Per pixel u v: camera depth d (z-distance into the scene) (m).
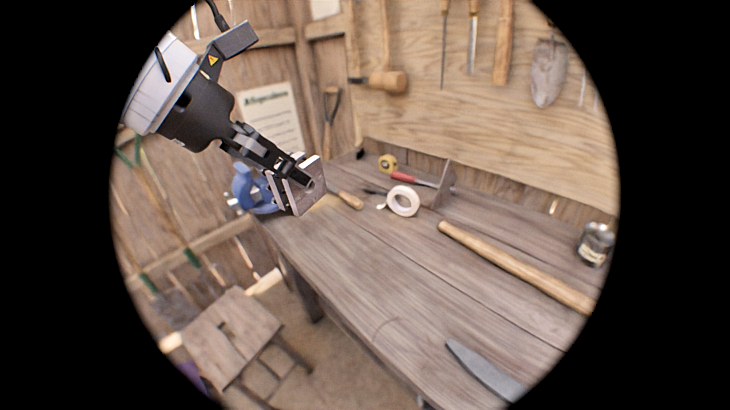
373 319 0.415
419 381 0.320
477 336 0.368
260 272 1.484
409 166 0.935
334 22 0.882
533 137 0.548
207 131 0.195
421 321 0.404
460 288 0.453
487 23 0.502
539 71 0.449
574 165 0.499
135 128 0.161
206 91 0.186
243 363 0.652
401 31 0.681
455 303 0.426
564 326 0.348
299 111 1.277
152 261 0.976
